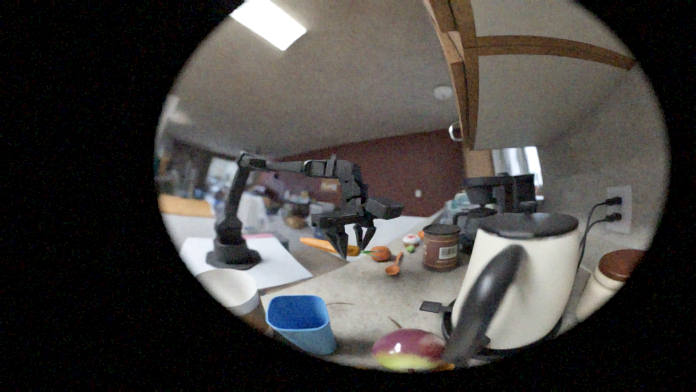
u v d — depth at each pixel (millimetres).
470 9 65
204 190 2488
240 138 2279
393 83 1265
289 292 119
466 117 307
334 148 3224
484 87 191
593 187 191
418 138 2478
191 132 1238
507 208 428
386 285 213
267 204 2243
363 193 250
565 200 303
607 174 149
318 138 2723
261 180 5033
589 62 72
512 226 105
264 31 334
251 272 159
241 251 190
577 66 90
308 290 145
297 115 1728
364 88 1322
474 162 1572
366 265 300
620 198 102
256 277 150
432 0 61
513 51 109
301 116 1773
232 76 629
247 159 223
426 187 2181
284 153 3878
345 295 158
